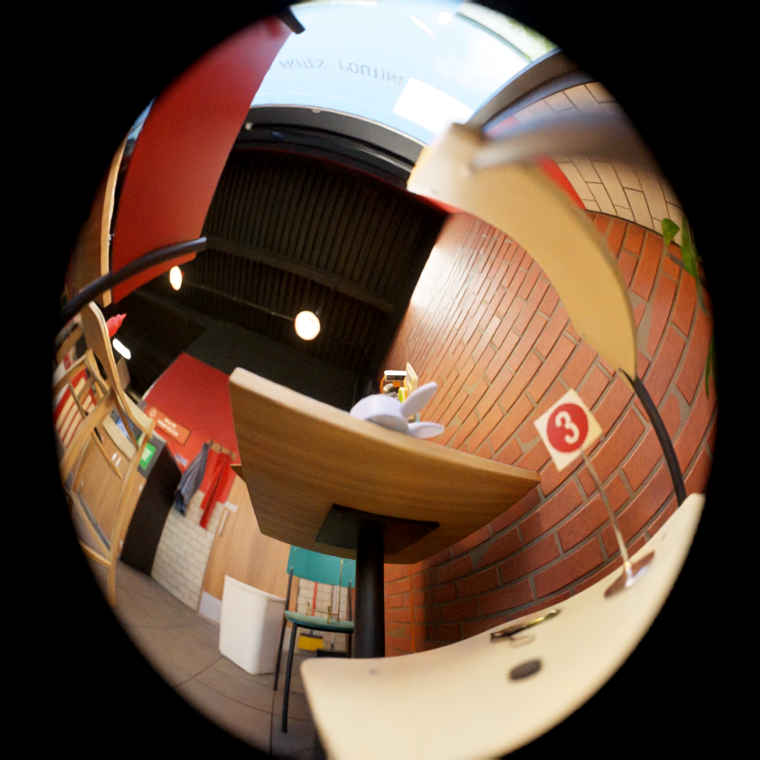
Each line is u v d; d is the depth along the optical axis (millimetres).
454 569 592
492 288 868
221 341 2909
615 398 262
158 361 3647
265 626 579
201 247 185
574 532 271
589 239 72
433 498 379
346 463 307
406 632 632
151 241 94
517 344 654
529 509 429
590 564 191
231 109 72
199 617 575
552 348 494
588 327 212
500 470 352
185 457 1501
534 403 526
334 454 295
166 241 121
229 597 616
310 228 2632
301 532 519
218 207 2094
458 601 502
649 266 134
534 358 559
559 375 453
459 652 138
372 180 1883
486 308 890
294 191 2274
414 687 69
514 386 625
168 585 574
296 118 726
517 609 305
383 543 472
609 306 120
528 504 438
